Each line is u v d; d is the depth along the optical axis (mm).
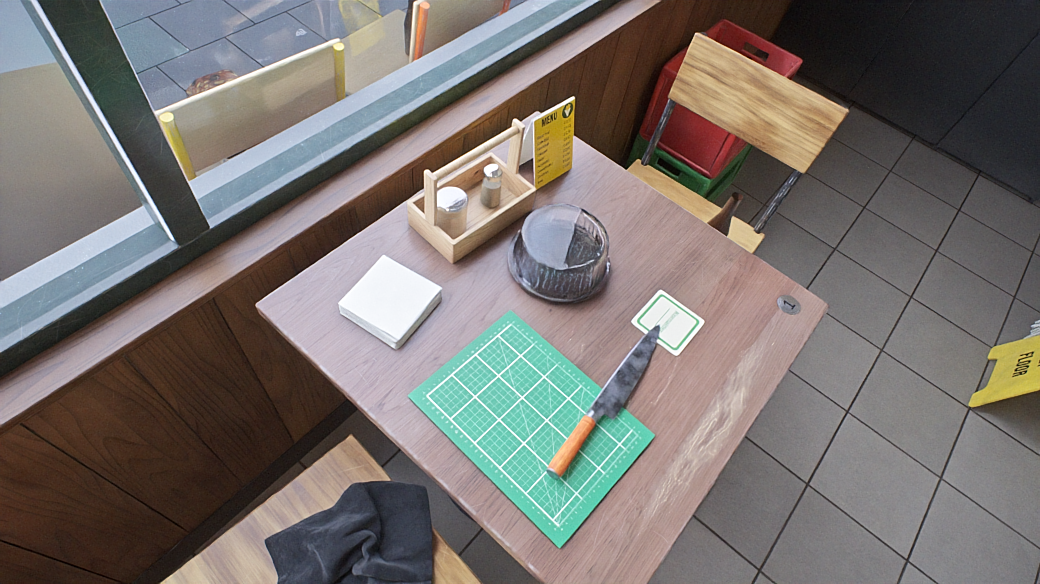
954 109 2442
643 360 943
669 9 1618
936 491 1702
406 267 996
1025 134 2334
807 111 1299
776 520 1598
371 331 918
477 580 999
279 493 1037
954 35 2295
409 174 1130
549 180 1147
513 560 1461
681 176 1981
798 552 1558
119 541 1126
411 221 1032
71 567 1059
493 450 836
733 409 923
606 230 1097
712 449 882
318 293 947
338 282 963
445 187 997
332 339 905
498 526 784
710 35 1937
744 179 2341
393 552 992
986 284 2185
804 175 2399
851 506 1646
